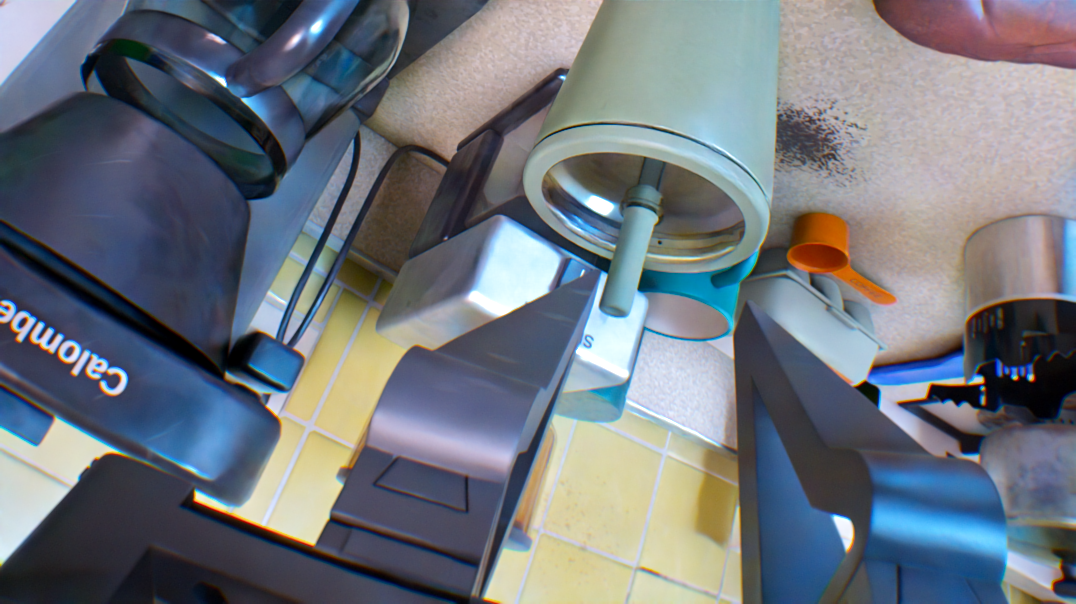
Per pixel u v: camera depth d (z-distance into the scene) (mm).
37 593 65
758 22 287
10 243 264
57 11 547
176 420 218
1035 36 298
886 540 83
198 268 258
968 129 427
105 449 443
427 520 83
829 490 97
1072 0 290
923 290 564
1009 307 425
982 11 301
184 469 213
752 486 125
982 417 747
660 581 600
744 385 145
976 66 392
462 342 120
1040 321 406
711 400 704
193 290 252
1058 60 304
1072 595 583
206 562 73
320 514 495
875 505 85
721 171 233
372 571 76
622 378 413
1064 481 603
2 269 209
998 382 462
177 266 249
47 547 70
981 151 436
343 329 574
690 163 234
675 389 688
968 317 457
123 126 269
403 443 93
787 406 121
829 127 465
